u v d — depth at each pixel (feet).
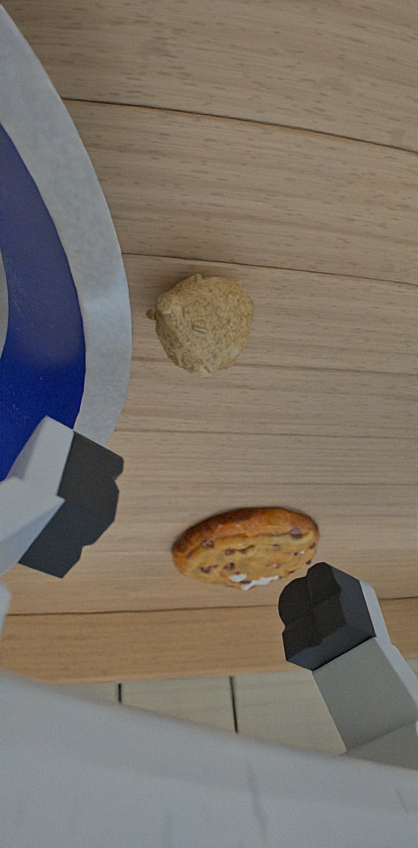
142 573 1.238
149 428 0.769
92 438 0.414
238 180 0.469
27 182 0.245
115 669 1.356
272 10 0.349
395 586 1.538
